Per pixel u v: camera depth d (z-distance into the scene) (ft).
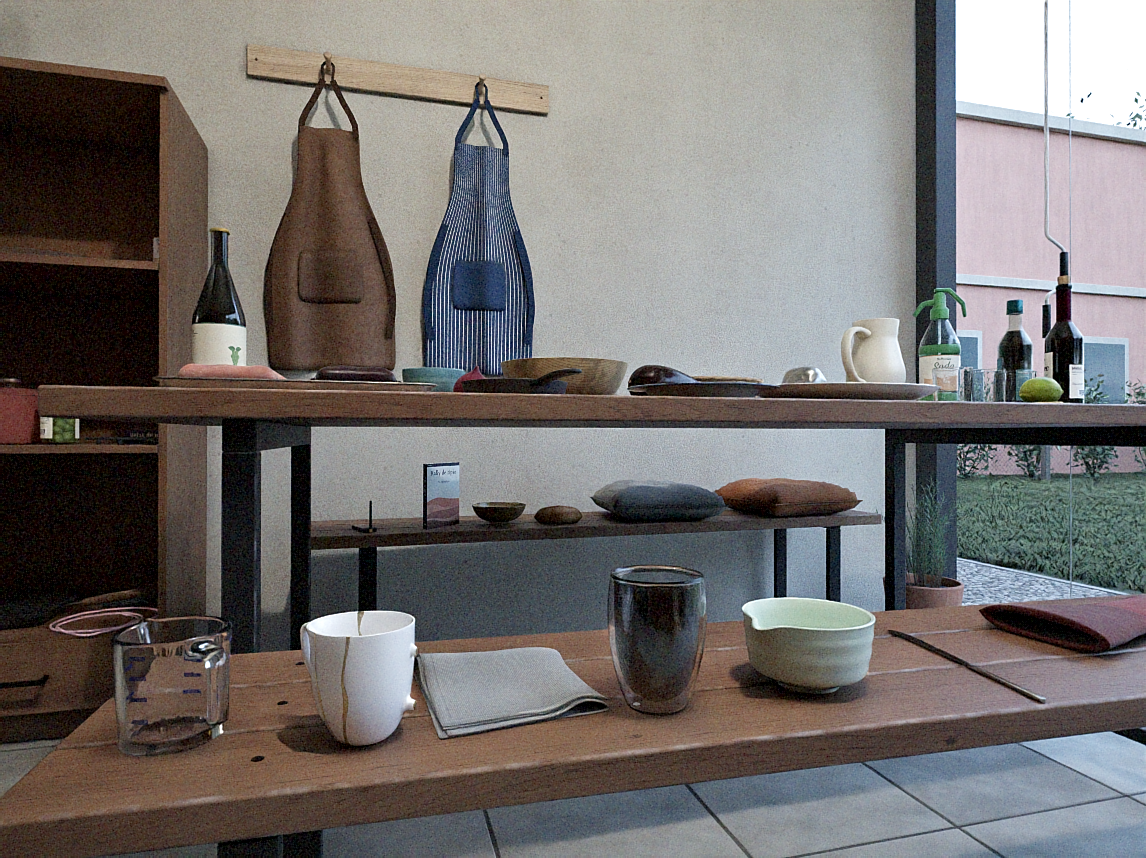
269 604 6.754
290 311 6.658
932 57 8.329
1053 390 4.291
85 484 6.284
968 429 5.714
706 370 8.013
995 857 3.792
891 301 8.699
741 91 8.148
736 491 7.345
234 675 2.340
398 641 1.797
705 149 8.020
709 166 8.033
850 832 4.029
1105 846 3.894
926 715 2.014
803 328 8.359
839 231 8.499
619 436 7.726
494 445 7.350
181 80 6.565
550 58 7.530
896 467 6.536
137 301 6.401
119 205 6.365
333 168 6.663
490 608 7.332
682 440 7.930
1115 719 2.148
